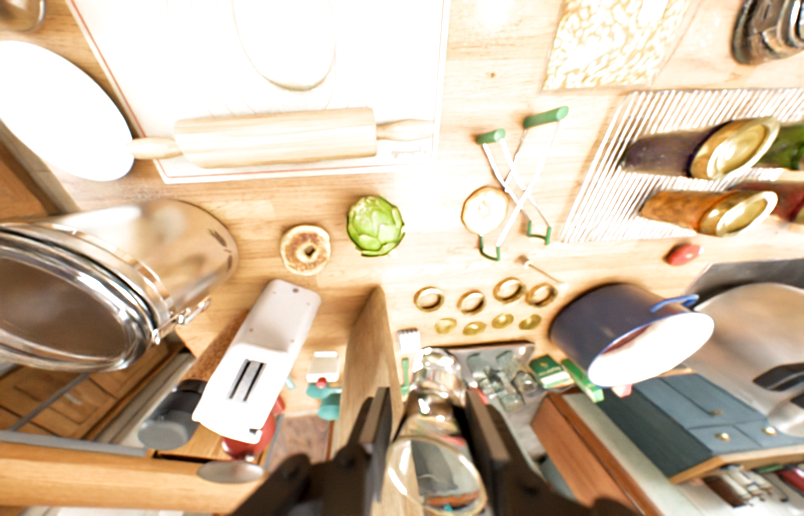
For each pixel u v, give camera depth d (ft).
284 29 0.705
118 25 0.748
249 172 1.021
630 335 1.747
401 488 0.271
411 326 1.693
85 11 0.726
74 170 0.927
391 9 0.780
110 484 2.295
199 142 0.788
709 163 0.797
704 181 1.243
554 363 1.955
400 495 0.522
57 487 2.225
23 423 2.762
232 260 1.174
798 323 1.380
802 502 5.586
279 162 0.903
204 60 0.811
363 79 0.877
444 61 0.868
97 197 1.032
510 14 0.817
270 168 1.020
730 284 1.717
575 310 1.604
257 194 1.084
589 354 1.467
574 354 1.595
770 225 1.452
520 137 1.043
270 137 0.798
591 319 1.494
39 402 3.157
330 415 2.087
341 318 1.586
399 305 1.564
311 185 1.082
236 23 0.726
